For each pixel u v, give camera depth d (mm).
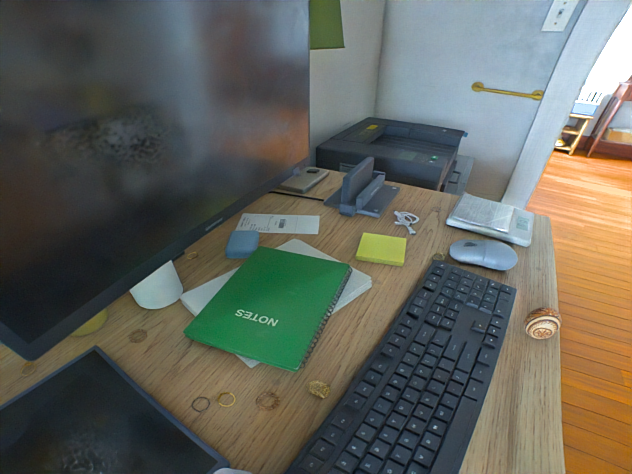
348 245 591
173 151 310
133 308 464
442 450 285
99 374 361
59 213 231
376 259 546
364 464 274
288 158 508
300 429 323
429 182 883
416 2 1112
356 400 328
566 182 2484
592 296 1413
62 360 383
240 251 547
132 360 390
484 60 1147
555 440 302
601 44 954
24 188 202
